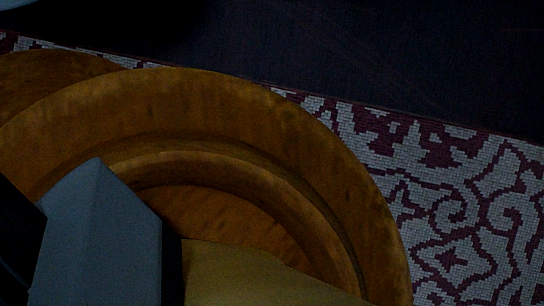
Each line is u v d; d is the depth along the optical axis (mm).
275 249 110
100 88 110
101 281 65
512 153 1122
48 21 486
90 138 109
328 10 474
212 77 113
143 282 70
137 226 76
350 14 474
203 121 111
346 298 67
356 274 109
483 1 468
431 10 471
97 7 482
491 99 481
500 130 485
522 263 1160
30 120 109
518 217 1144
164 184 107
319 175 113
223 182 107
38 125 109
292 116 114
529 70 476
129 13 482
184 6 479
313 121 115
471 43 474
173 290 73
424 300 1182
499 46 473
